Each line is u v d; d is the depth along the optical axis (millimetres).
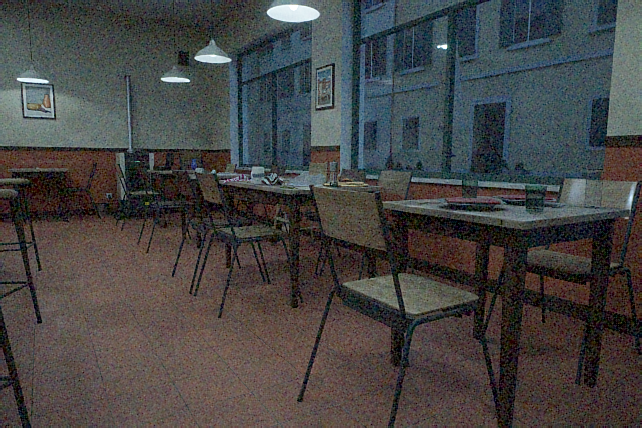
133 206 6950
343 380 1893
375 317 1524
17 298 2941
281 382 1872
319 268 3810
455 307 1563
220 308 2614
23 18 6422
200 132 7948
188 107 7790
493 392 1588
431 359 2099
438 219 1759
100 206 6893
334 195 1448
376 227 1329
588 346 1843
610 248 1780
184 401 1720
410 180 3379
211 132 8053
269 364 2034
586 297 2605
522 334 2409
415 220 1868
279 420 1601
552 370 2000
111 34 7038
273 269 3762
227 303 2877
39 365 2005
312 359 1720
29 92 6536
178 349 2184
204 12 6992
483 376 1939
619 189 2193
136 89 7316
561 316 2691
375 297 1548
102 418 1604
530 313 2739
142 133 7437
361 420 1606
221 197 2601
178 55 7590
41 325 2477
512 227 1422
